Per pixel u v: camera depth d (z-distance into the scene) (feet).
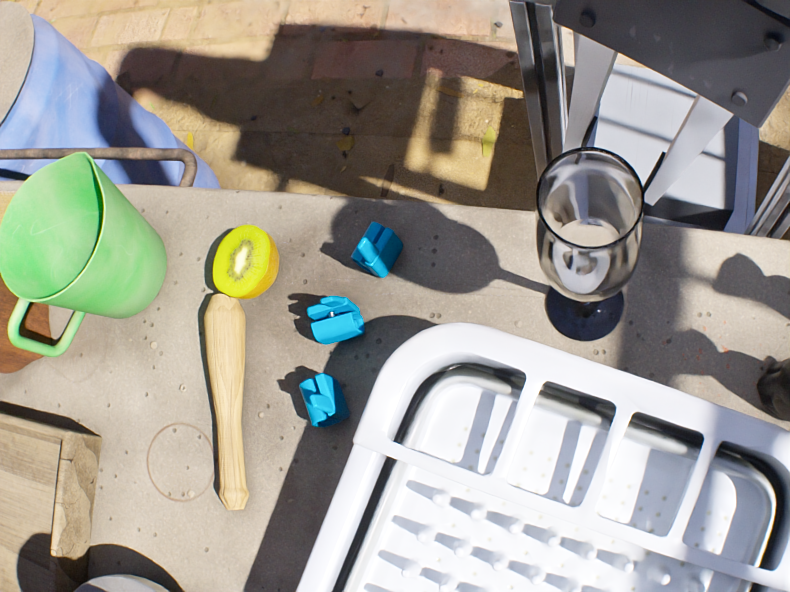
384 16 5.468
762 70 0.723
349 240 1.970
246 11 5.792
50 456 1.995
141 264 1.920
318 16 5.597
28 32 3.220
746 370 1.644
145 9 6.129
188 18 5.937
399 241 1.878
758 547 1.351
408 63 5.289
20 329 1.997
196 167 2.435
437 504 1.537
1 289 1.897
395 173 5.077
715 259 1.729
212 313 1.893
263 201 2.062
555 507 1.464
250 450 1.887
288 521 1.816
